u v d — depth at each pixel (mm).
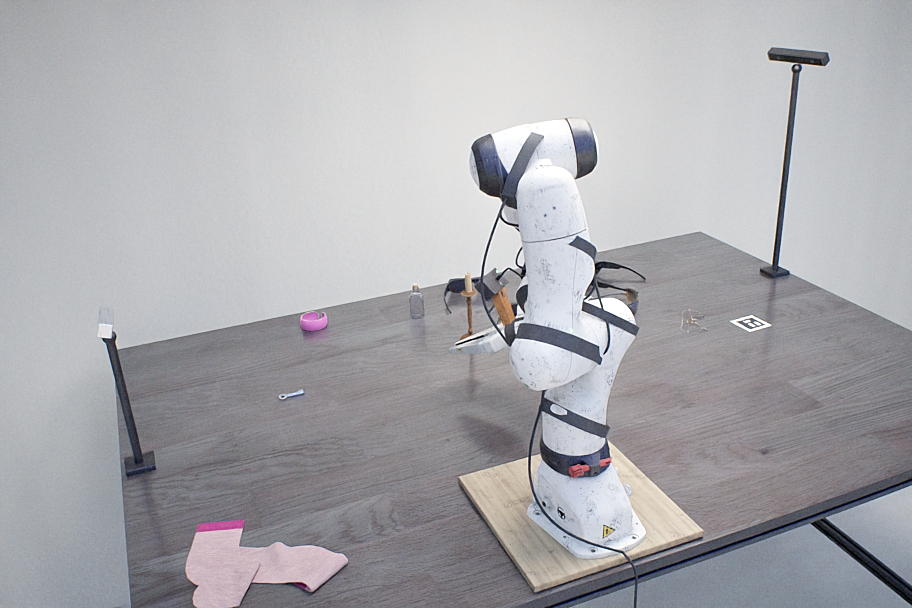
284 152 2362
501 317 1864
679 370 2026
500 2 2437
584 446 1459
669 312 2320
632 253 2736
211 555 1510
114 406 2448
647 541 1463
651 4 2618
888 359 2015
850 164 3167
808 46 2898
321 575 1434
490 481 1643
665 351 2117
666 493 1604
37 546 2516
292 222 2443
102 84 2131
